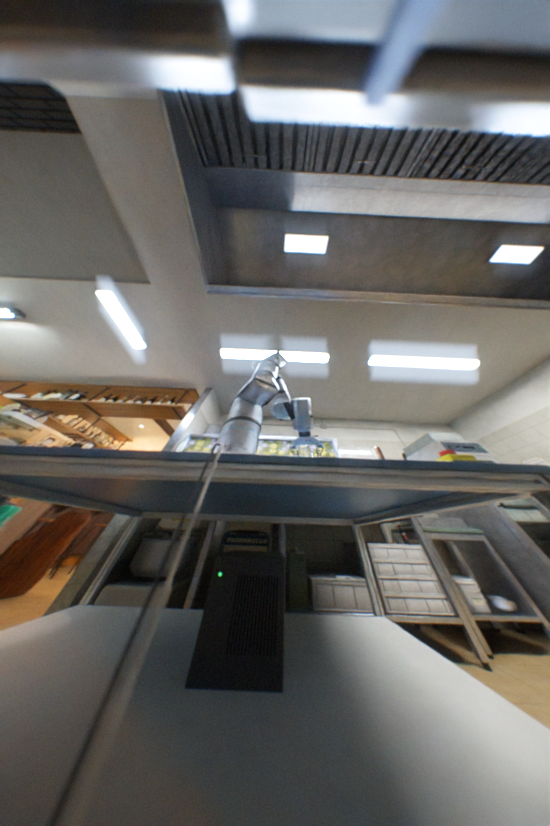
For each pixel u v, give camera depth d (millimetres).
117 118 977
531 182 865
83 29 93
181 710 384
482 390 2578
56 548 1926
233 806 250
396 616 1032
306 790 268
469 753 325
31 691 416
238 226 1126
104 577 1015
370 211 1032
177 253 1436
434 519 1587
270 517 1276
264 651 485
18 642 595
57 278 1742
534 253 1173
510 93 111
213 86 113
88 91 904
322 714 387
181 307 1773
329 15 88
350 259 1241
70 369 2496
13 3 89
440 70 106
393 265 1260
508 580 1386
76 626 711
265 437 1915
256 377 652
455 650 1068
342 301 1684
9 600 1564
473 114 123
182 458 394
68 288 1667
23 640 607
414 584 1152
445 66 105
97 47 97
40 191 1422
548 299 1401
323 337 1987
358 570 1410
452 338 1949
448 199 951
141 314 1842
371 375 2414
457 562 1649
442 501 603
